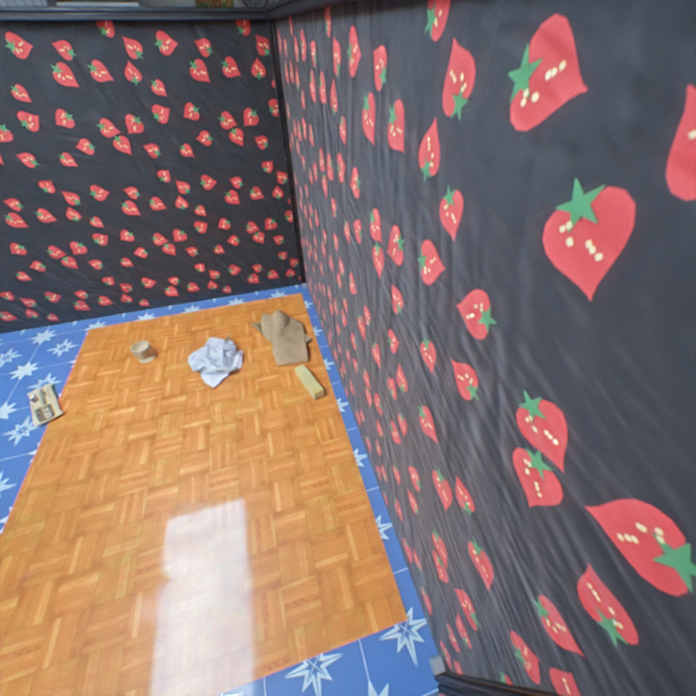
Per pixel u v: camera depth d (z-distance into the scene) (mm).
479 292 221
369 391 606
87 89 750
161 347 1038
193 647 530
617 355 138
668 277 115
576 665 205
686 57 99
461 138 206
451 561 379
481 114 185
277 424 831
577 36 127
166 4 2277
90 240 971
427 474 396
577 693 210
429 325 306
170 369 969
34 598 578
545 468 195
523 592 246
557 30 134
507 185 177
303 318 1138
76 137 802
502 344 209
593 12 120
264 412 857
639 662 160
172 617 557
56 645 533
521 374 198
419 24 223
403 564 612
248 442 795
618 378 140
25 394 909
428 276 287
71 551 630
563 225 150
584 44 125
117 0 2047
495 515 262
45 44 686
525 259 176
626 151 119
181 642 534
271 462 757
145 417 849
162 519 670
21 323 1088
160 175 907
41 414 836
